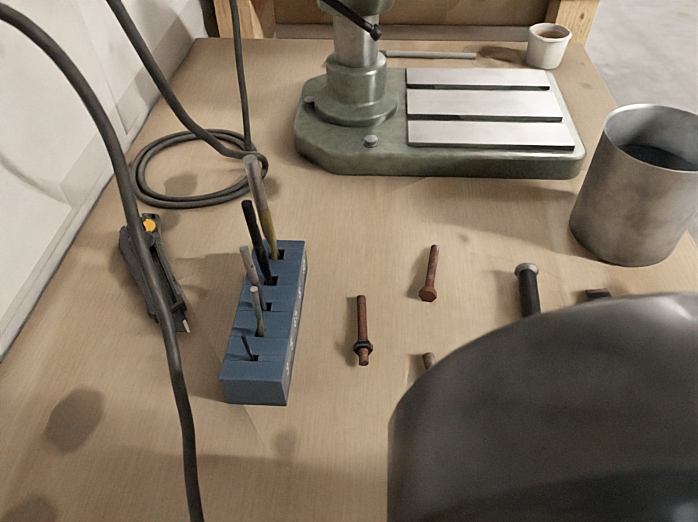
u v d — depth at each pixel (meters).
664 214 0.432
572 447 0.136
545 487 0.140
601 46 2.588
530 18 0.910
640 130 0.482
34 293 0.467
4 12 0.219
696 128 0.456
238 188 0.560
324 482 0.350
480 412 0.160
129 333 0.436
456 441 0.161
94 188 0.561
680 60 2.478
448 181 0.571
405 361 0.414
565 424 0.140
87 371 0.411
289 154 0.609
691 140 0.464
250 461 0.360
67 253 0.501
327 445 0.368
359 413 0.384
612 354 0.147
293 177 0.579
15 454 0.365
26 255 0.452
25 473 0.356
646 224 0.442
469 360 0.174
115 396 0.396
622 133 0.483
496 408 0.156
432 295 0.448
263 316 0.401
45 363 0.416
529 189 0.560
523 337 0.164
